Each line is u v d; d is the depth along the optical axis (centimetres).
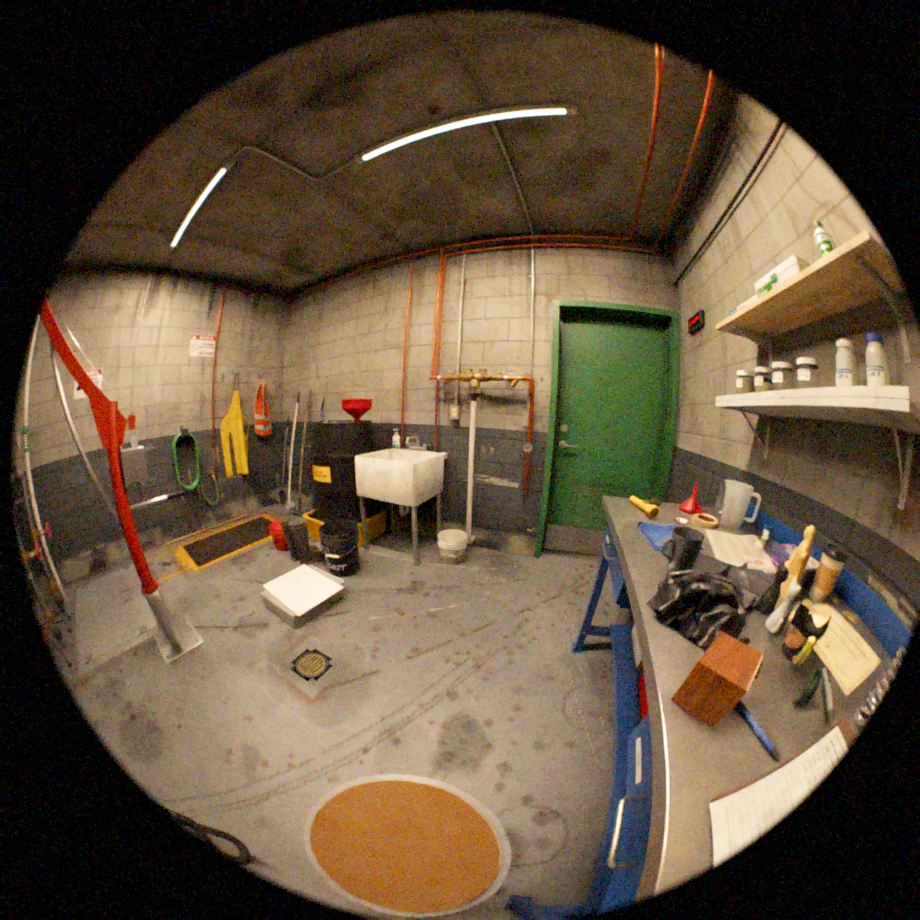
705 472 129.8
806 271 20.0
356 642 124.6
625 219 133.2
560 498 233.6
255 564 175.2
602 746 66.7
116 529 100.4
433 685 104.1
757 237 45.6
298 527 181.0
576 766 59.6
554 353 195.8
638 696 74.1
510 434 220.6
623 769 44.1
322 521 221.7
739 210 47.2
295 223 133.5
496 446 226.3
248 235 124.2
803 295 27.7
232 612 117.6
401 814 19.6
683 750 14.0
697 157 45.4
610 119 45.0
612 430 208.7
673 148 48.1
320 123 43.7
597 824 30.7
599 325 194.3
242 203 83.3
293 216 123.6
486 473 233.6
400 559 219.1
